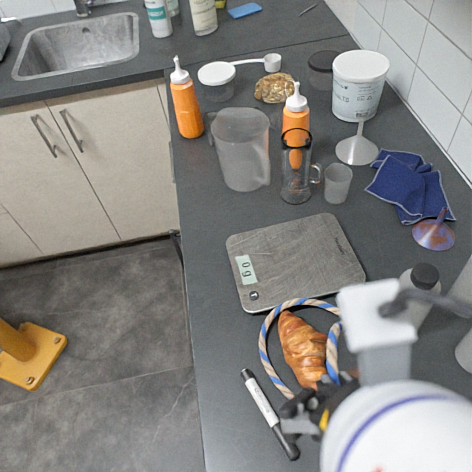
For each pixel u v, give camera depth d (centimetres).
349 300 23.3
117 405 146.7
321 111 100.3
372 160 87.3
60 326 169.9
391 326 22.6
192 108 92.0
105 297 176.9
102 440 139.7
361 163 87.1
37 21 154.9
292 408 31.6
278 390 58.7
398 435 16.4
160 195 165.7
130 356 158.3
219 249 76.1
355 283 66.6
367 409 20.1
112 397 148.8
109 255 191.7
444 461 13.5
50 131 134.0
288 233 74.7
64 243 178.1
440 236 70.5
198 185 87.8
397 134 91.9
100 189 157.5
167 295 174.3
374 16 106.9
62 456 137.7
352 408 21.3
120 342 162.5
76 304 176.1
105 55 159.9
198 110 93.9
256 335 64.4
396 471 14.7
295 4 141.2
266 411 55.6
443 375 57.7
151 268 184.3
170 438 137.9
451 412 16.9
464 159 80.9
